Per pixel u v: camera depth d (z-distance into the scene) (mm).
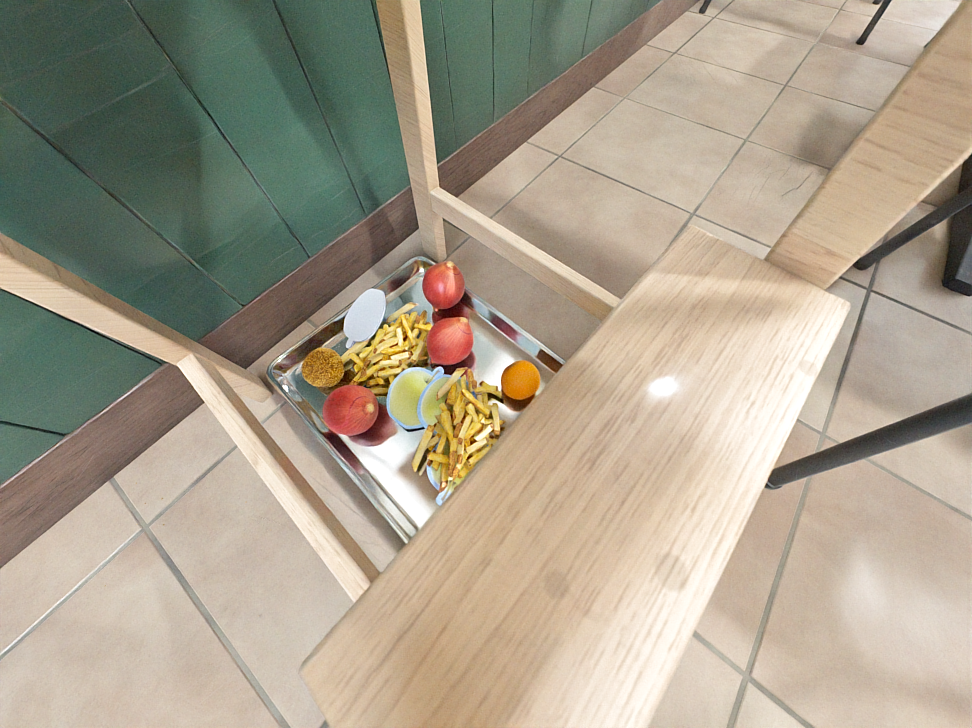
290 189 424
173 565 397
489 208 683
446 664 132
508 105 670
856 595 377
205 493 432
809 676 346
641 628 137
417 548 151
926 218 498
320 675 131
